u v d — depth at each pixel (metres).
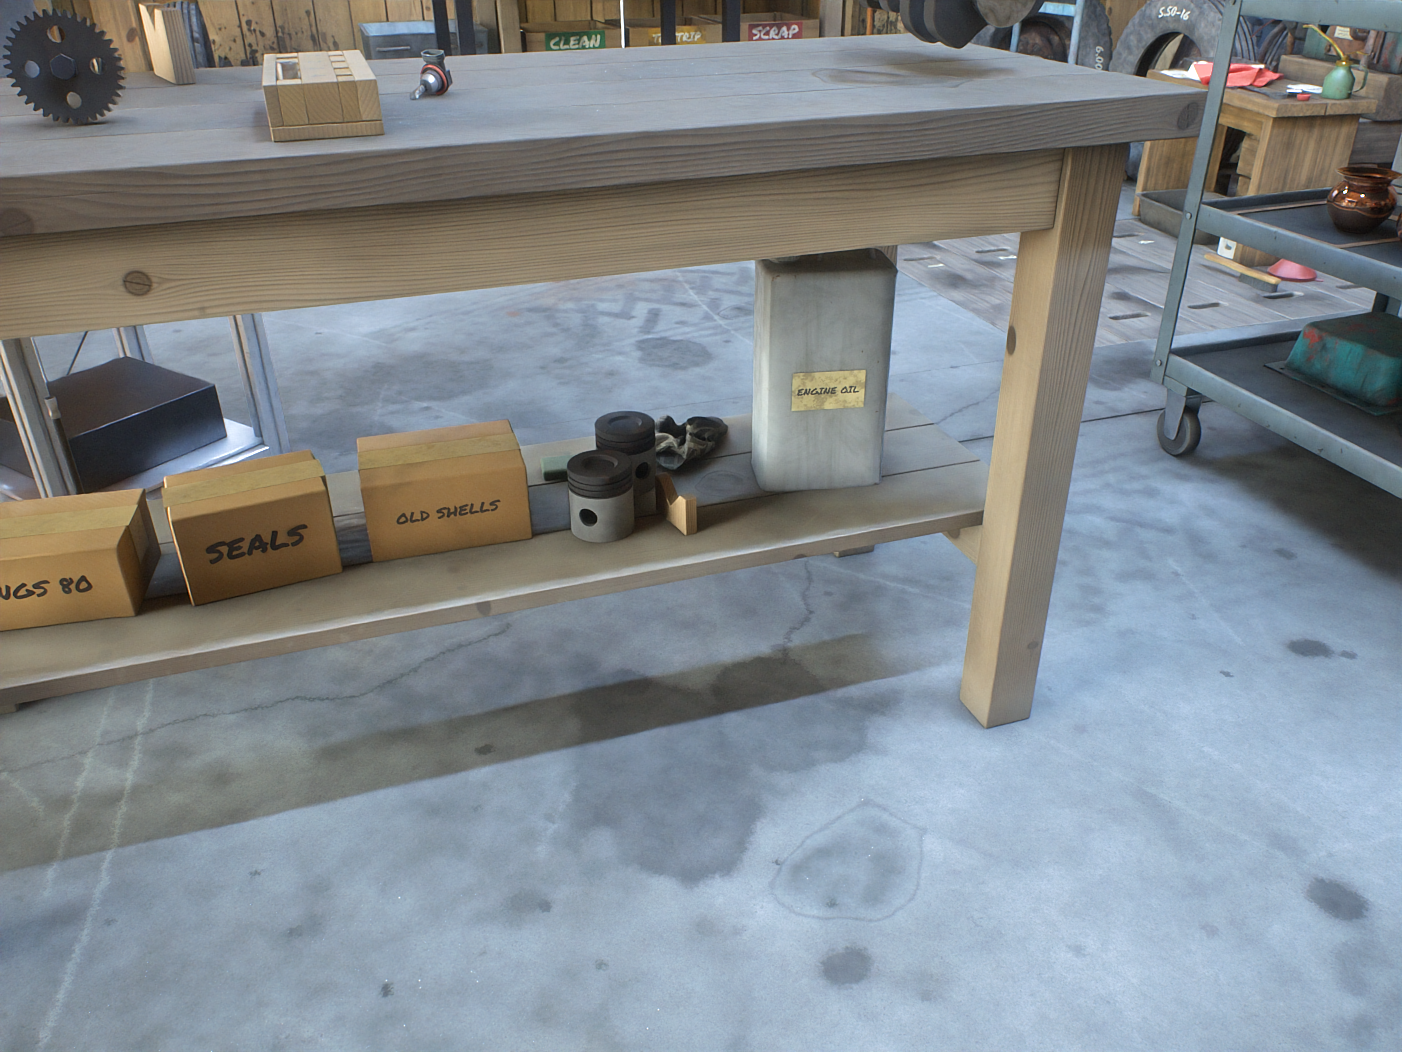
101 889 1.264
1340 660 1.613
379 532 1.296
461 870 1.282
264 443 1.969
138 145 0.915
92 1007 1.128
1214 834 1.318
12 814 1.370
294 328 2.929
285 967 1.168
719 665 1.620
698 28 4.472
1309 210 2.008
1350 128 3.149
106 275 0.907
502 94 1.135
